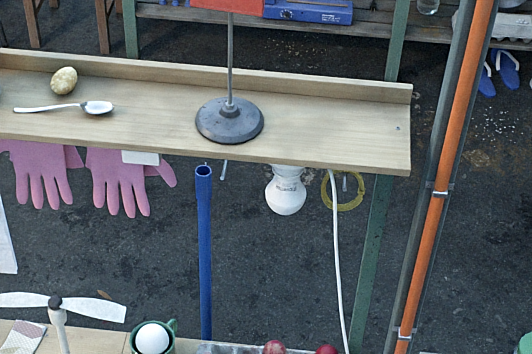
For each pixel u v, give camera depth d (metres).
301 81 1.323
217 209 3.020
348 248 2.923
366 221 3.006
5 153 3.168
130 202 1.510
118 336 1.779
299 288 2.805
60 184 1.497
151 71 1.337
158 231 2.945
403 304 1.521
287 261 2.878
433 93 3.468
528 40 3.316
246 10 1.126
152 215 2.992
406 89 1.315
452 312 2.761
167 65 1.331
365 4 3.472
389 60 3.418
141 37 3.646
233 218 2.995
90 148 1.435
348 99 1.339
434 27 3.393
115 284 2.792
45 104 1.309
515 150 3.265
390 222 3.006
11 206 2.998
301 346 2.659
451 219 3.024
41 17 3.716
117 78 1.354
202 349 1.744
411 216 3.028
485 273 2.870
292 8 3.336
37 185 1.505
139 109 1.308
